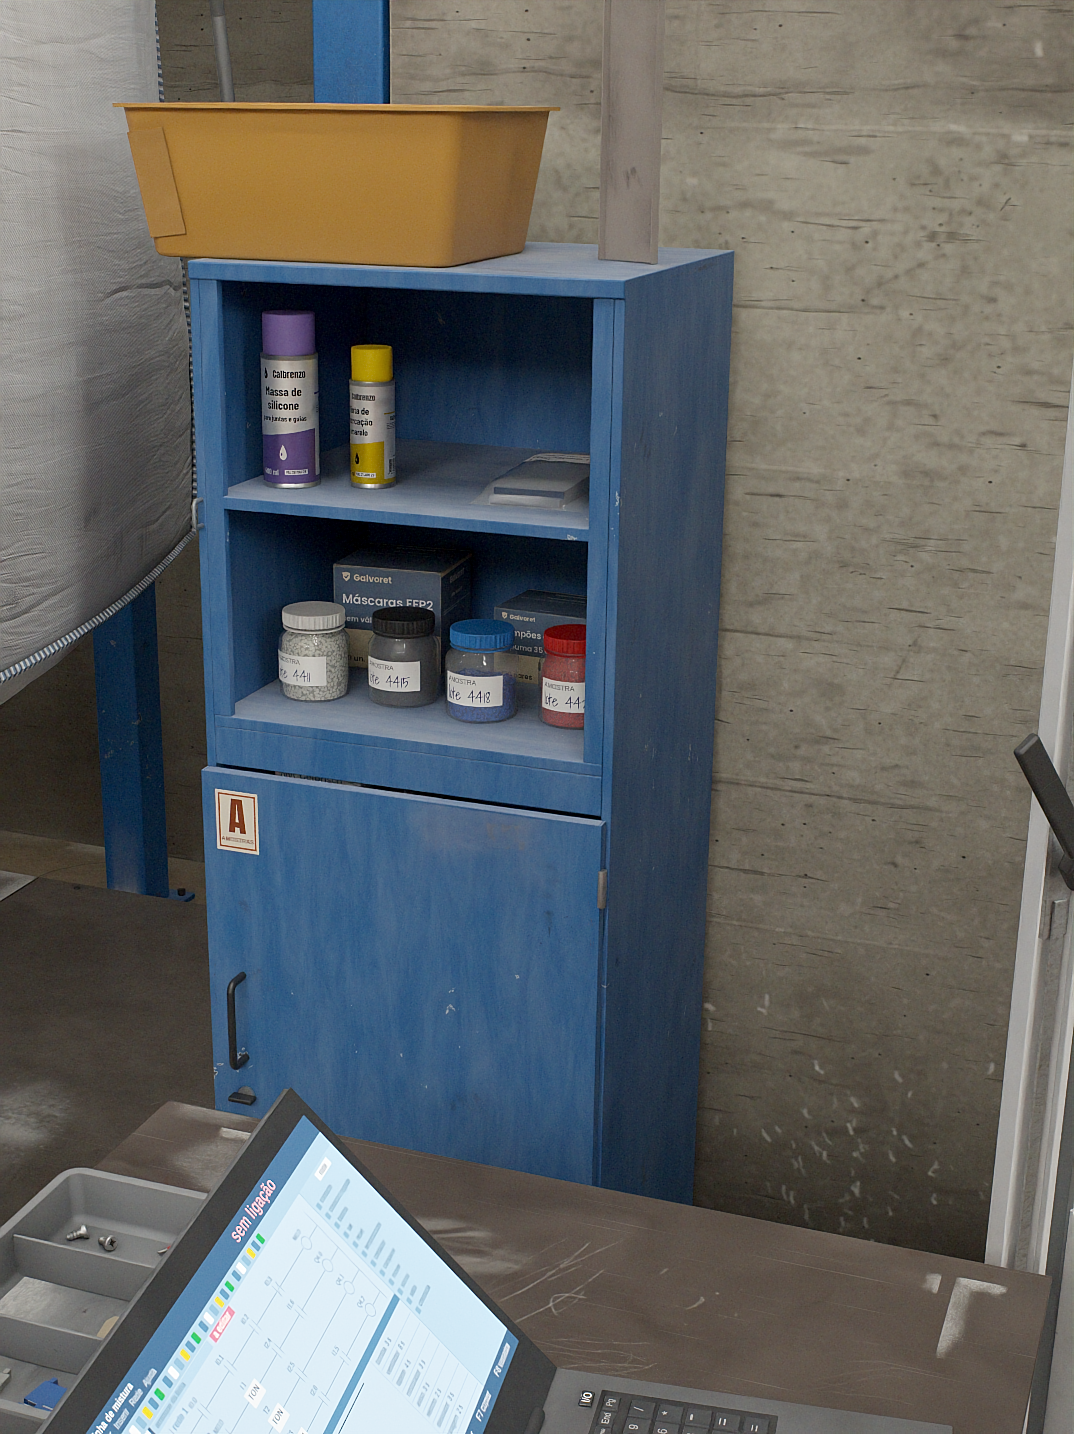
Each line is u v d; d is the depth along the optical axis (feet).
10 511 7.441
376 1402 3.860
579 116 8.001
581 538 6.765
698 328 7.387
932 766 8.277
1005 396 7.740
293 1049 7.713
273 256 6.952
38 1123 10.586
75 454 7.897
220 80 8.134
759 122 7.762
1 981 12.264
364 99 8.292
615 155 7.049
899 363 7.845
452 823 7.177
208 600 7.346
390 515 6.988
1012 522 7.872
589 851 7.017
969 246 7.623
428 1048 7.494
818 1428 4.208
